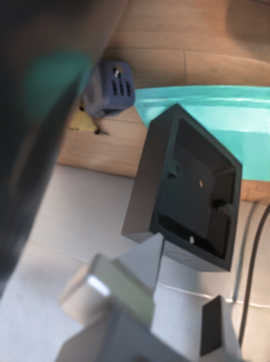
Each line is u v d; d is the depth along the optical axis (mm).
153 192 163
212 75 181
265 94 162
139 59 191
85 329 73
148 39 171
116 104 185
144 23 160
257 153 199
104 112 189
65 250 358
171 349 68
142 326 67
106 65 179
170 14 148
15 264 65
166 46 172
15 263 65
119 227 354
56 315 338
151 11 150
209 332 116
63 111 66
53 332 328
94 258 81
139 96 213
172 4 141
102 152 341
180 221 209
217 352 104
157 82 207
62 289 351
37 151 56
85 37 65
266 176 222
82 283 76
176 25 154
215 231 217
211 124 194
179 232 207
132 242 342
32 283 364
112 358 54
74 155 374
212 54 165
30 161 54
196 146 217
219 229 214
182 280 309
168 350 67
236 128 186
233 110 180
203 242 221
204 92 184
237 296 285
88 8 62
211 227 223
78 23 59
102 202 374
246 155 207
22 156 50
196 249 173
